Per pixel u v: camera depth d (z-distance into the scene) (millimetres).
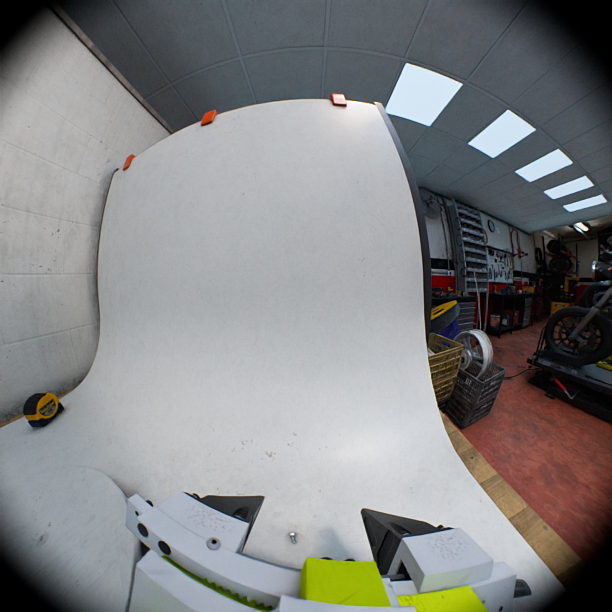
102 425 163
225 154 310
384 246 322
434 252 2438
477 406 669
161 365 331
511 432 400
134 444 165
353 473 173
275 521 101
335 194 315
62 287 228
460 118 565
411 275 325
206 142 305
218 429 249
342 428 249
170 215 334
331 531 84
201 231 336
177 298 355
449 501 72
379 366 309
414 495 104
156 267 350
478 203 1985
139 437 186
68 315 253
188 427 242
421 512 76
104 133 206
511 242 2129
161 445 190
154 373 319
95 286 388
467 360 933
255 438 241
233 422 263
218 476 166
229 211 328
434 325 1401
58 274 209
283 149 305
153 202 331
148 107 319
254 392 302
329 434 243
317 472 184
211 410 277
